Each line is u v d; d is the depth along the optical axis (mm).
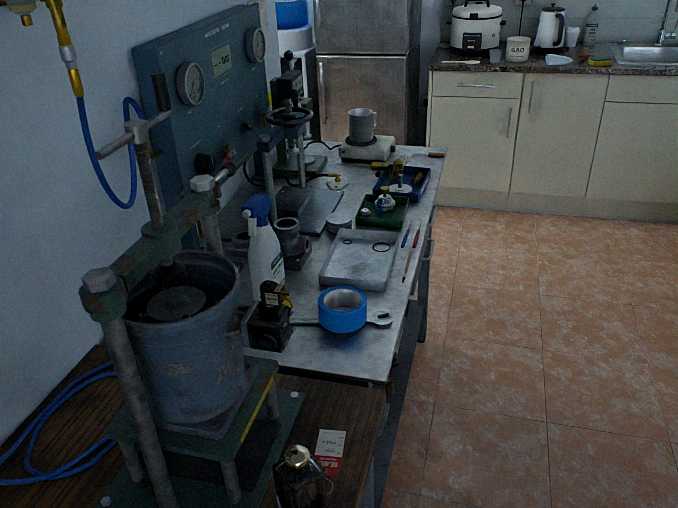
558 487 1843
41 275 1044
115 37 1177
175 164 1326
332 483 893
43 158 1020
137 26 1245
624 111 2943
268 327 762
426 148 2062
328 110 3294
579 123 3030
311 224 1586
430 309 2664
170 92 1257
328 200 1708
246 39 1596
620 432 2018
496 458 1948
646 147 3005
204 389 806
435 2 3428
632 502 1787
